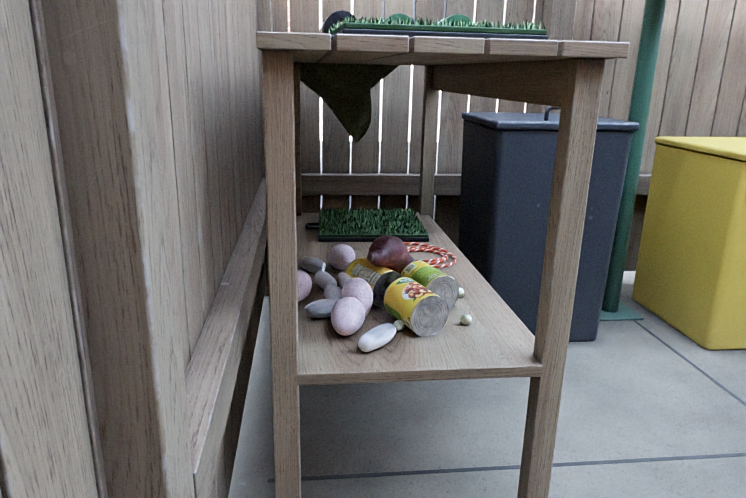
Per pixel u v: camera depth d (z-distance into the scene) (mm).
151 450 406
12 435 281
